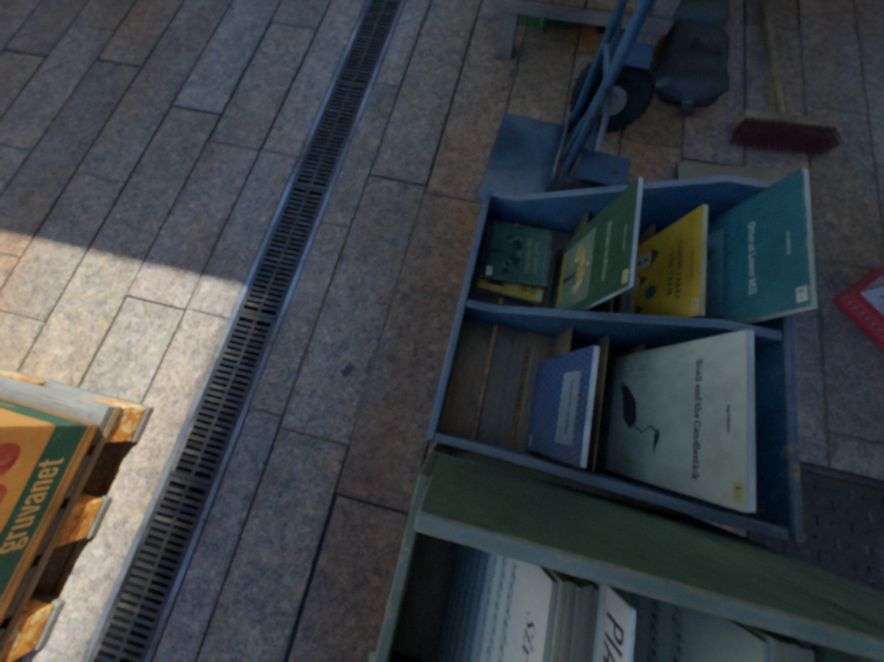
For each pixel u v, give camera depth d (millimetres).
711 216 629
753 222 526
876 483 868
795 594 234
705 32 1186
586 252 625
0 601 691
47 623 808
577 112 1104
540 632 238
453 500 260
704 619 268
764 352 499
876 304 916
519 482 448
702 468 428
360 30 1367
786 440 437
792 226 466
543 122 1208
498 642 295
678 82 1146
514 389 690
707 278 584
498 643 295
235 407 1049
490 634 315
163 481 910
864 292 925
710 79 1129
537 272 705
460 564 459
